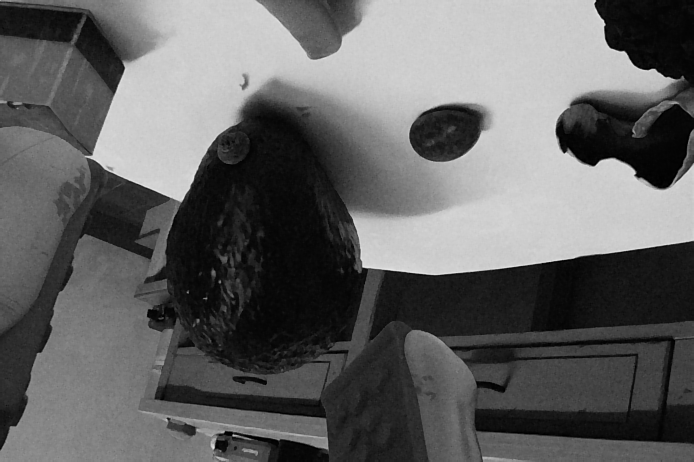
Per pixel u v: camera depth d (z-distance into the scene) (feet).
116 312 12.507
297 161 0.833
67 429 11.832
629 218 0.910
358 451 0.312
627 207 0.884
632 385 3.686
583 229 0.972
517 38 0.639
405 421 0.300
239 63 0.784
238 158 0.810
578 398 3.913
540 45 0.640
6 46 0.743
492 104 0.747
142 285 10.160
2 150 0.258
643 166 0.726
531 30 0.624
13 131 0.270
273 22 0.701
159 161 1.091
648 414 3.562
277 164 0.820
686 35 0.374
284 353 0.944
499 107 0.749
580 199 0.894
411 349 0.327
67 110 0.745
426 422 0.301
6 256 0.227
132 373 12.515
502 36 0.642
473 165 0.879
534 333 4.361
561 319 6.611
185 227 0.887
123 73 0.832
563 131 0.724
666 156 0.717
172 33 0.757
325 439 5.393
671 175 0.702
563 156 0.809
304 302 0.899
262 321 0.896
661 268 6.138
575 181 0.855
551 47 0.639
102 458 12.060
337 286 0.925
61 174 0.265
